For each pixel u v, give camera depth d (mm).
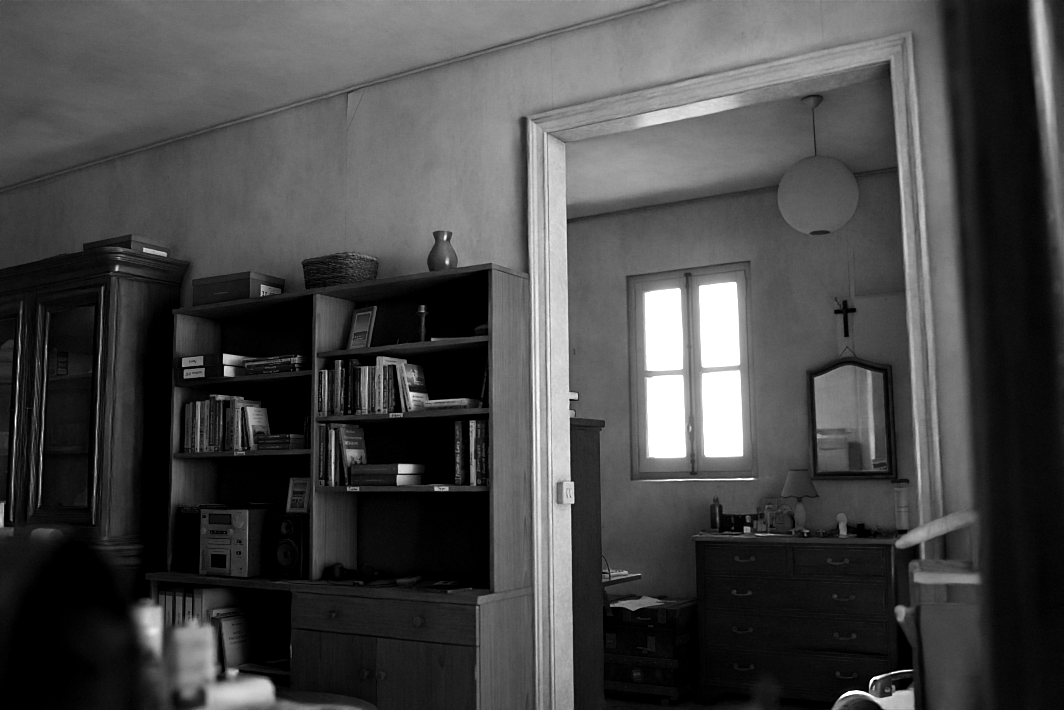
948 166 2934
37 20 3536
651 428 6242
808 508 5477
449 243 3691
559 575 3518
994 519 1158
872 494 5306
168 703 1573
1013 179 1178
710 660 5171
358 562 3924
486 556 3616
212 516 3948
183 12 3510
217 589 3994
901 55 3023
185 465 4249
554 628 3464
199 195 4681
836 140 4964
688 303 5981
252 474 4279
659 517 5932
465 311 3776
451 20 3617
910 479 5212
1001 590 1144
